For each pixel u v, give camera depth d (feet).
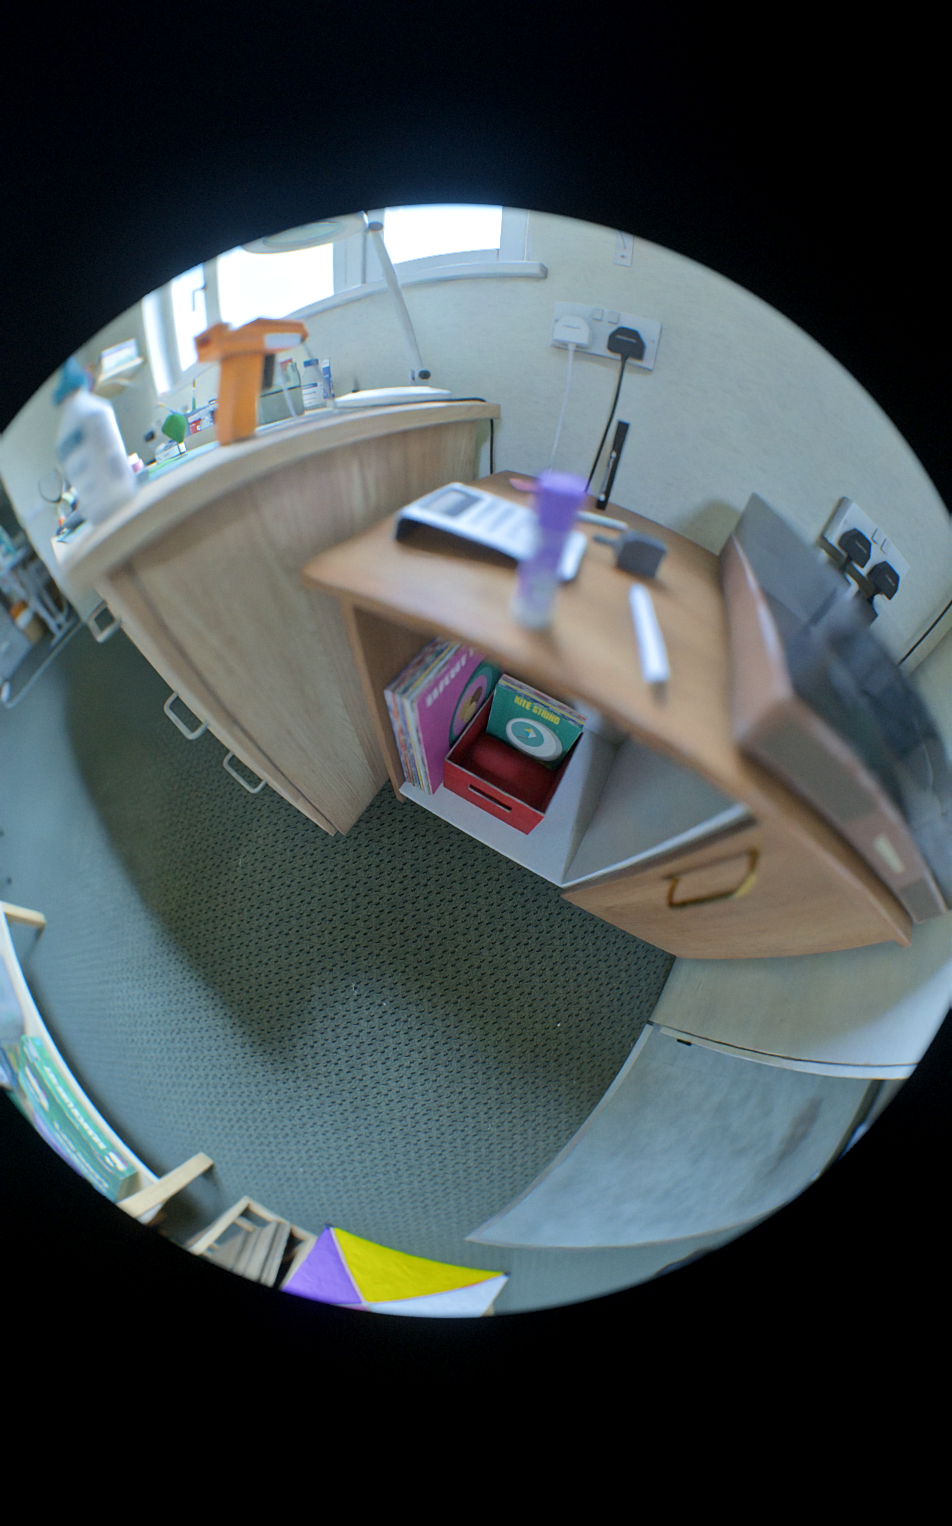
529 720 2.155
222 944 1.999
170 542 0.508
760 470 0.669
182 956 1.890
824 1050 0.391
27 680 3.505
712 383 0.464
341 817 2.265
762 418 0.446
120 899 2.004
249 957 1.983
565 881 2.044
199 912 2.091
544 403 1.006
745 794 0.532
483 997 1.969
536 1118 1.468
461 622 0.684
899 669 0.627
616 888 1.439
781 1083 1.119
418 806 2.622
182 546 0.545
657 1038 1.719
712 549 1.171
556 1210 0.871
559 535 0.481
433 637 1.637
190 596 0.652
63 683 3.328
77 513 0.436
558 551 0.515
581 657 0.651
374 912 2.232
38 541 1.919
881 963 0.367
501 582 0.766
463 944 2.150
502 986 2.008
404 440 0.904
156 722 2.929
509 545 0.762
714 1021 1.216
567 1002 1.938
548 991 1.984
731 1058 1.479
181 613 0.655
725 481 0.844
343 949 2.091
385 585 0.747
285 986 1.914
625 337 0.434
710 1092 1.341
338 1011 1.868
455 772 2.069
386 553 0.827
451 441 1.094
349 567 0.792
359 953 2.086
